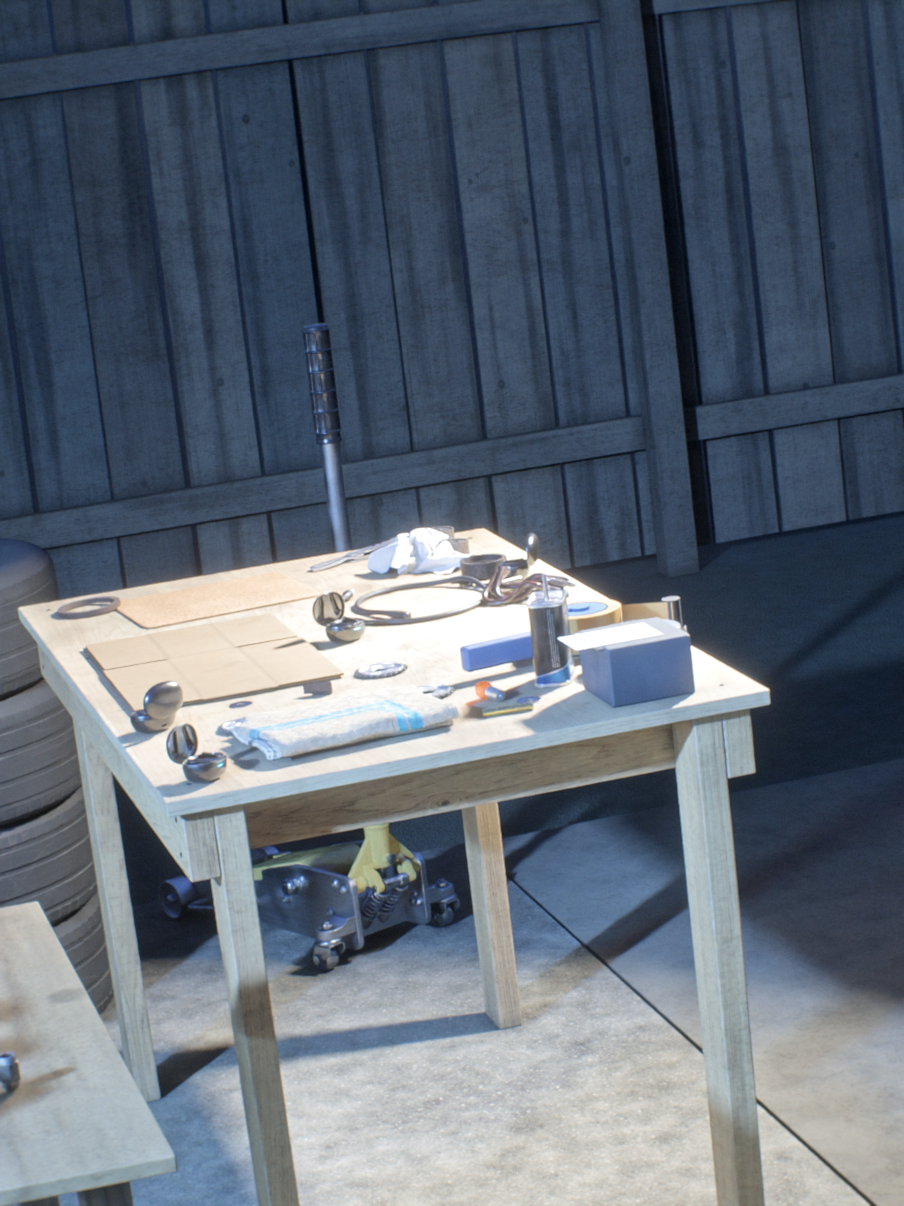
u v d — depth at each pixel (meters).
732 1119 3.933
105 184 7.840
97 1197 2.646
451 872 5.904
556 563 8.363
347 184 8.019
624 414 8.345
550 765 3.872
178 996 5.382
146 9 7.790
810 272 8.405
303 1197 4.459
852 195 8.410
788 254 8.377
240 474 8.081
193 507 8.012
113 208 7.857
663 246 8.145
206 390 8.017
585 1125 4.606
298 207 7.989
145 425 7.983
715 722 3.826
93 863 5.279
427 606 4.487
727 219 8.329
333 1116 4.756
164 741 3.906
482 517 8.283
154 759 3.826
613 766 3.895
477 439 8.241
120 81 7.760
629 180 8.086
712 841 3.854
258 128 7.923
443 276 8.135
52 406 7.903
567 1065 4.856
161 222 7.905
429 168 8.072
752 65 8.254
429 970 5.371
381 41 7.926
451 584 4.613
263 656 4.266
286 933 5.657
